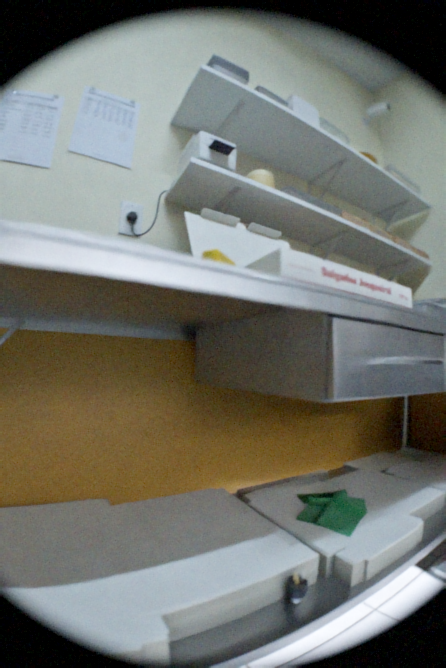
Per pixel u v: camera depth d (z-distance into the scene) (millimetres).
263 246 954
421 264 1517
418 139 1592
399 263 1519
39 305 579
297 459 1240
